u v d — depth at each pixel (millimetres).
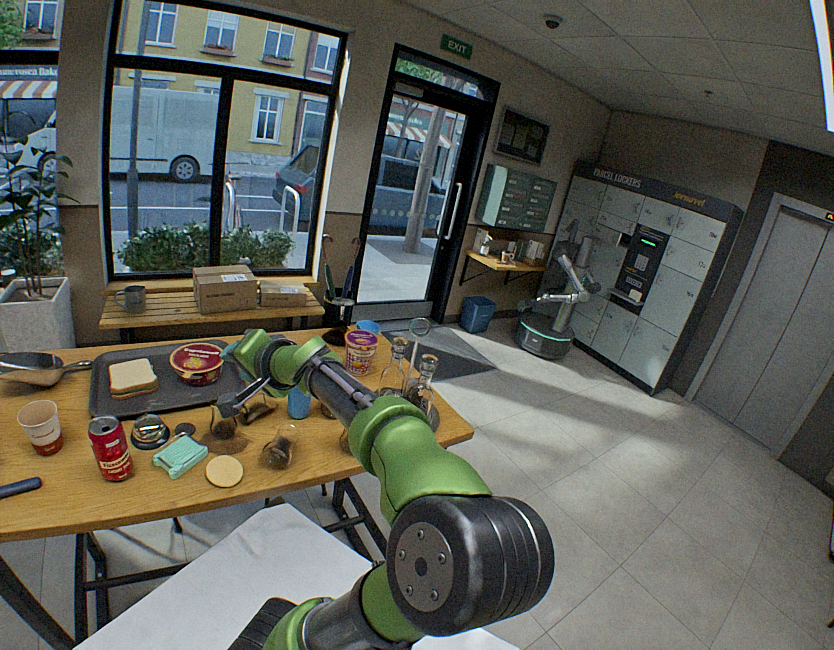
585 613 1372
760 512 2041
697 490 2209
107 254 2096
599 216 3668
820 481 2314
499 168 3167
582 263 3336
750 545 1767
